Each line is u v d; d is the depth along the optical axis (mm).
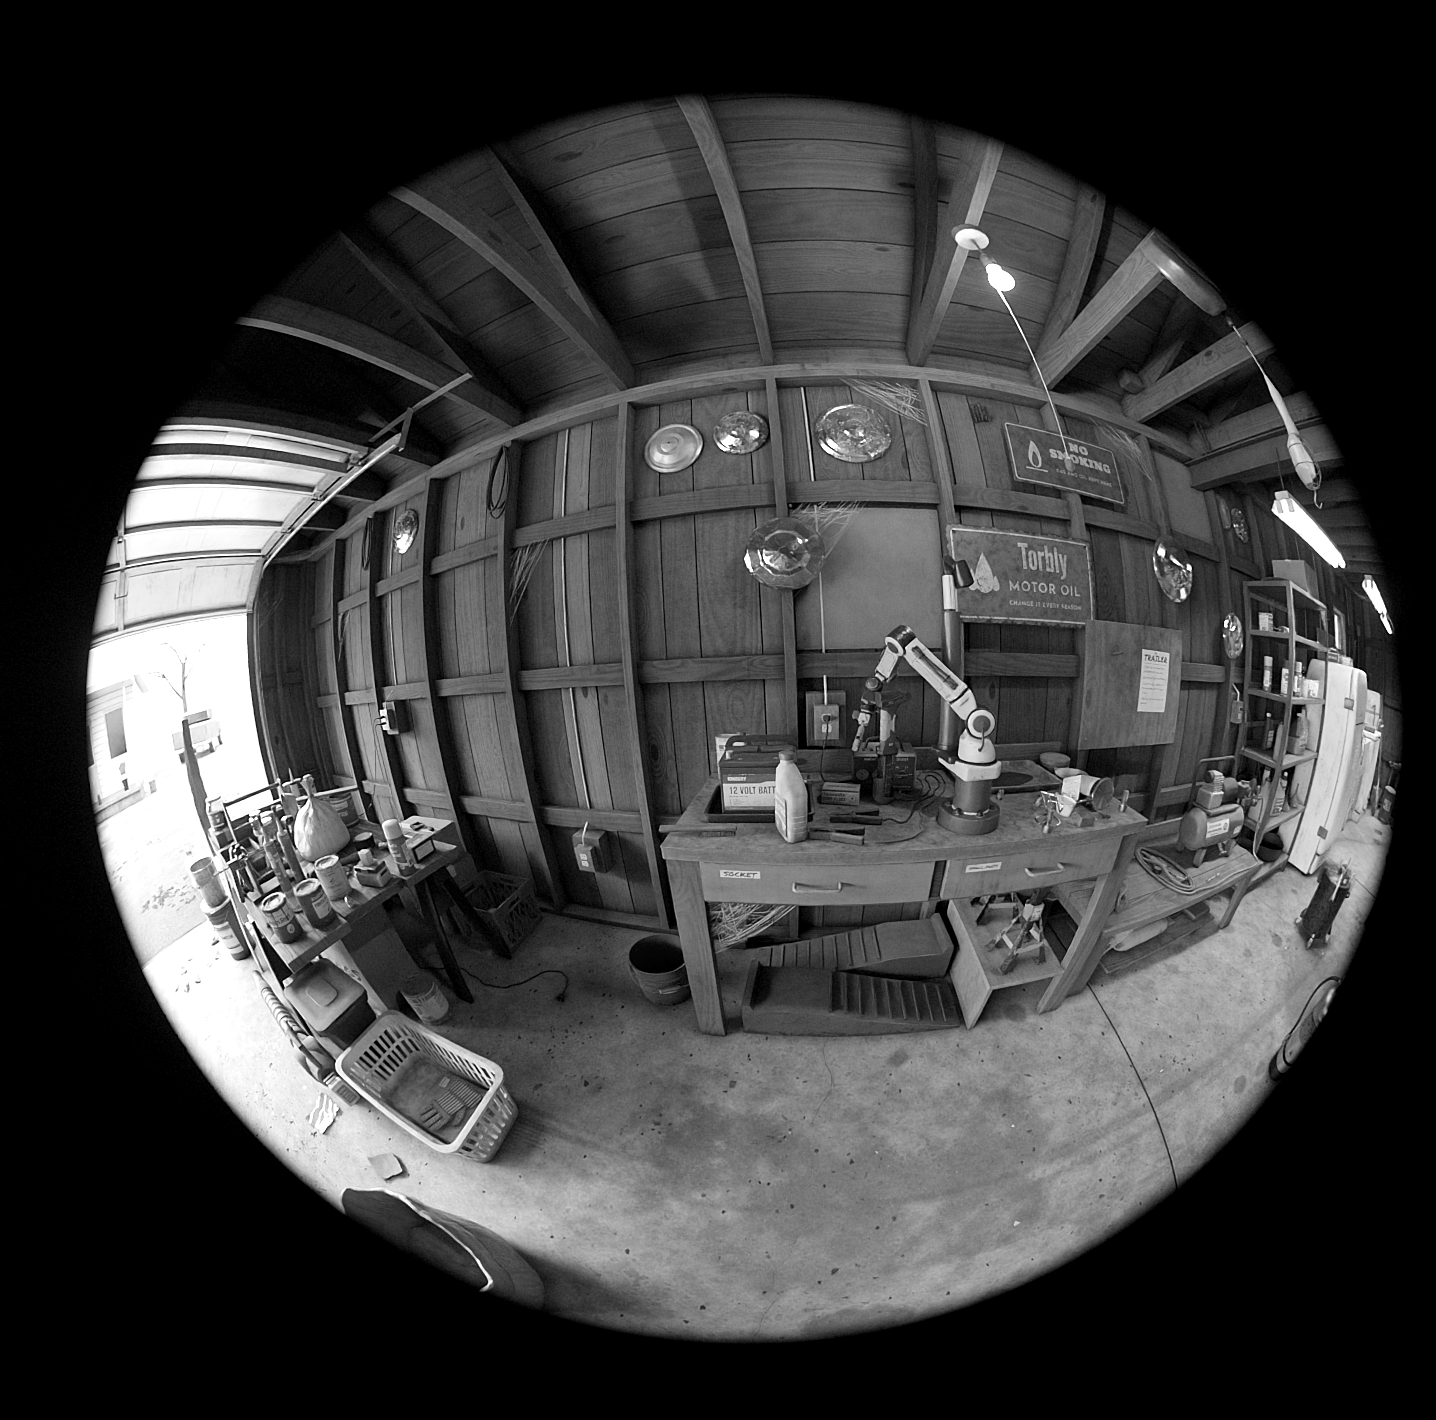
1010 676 1393
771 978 1289
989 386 1050
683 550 1488
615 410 1345
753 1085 929
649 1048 1086
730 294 912
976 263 549
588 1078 910
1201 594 1090
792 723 1473
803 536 1309
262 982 506
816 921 1744
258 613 1343
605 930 1787
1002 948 1123
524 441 1437
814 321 1041
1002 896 1298
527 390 1293
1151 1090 345
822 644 1479
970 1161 463
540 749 1770
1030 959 1024
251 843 822
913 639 959
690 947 1065
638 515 1436
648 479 1442
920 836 936
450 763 1856
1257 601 949
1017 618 1260
